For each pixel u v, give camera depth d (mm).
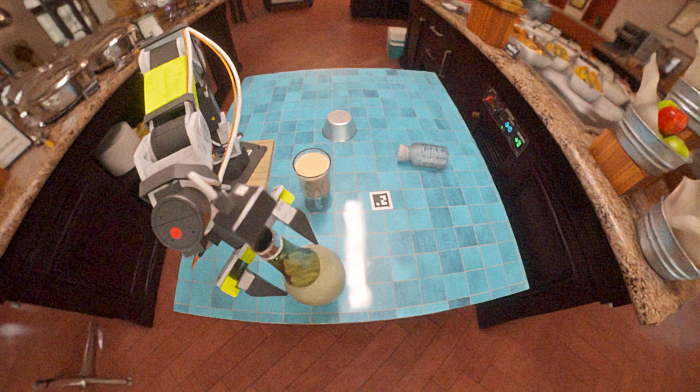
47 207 448
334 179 604
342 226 535
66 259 519
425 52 1703
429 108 783
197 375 836
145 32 968
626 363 732
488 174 628
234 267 293
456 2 1206
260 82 870
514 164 840
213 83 1818
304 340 998
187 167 197
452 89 1356
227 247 496
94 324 846
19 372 552
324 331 1027
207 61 1656
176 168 187
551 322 977
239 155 547
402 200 574
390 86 851
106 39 700
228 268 269
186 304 415
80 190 612
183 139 219
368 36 2913
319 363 938
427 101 807
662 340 744
